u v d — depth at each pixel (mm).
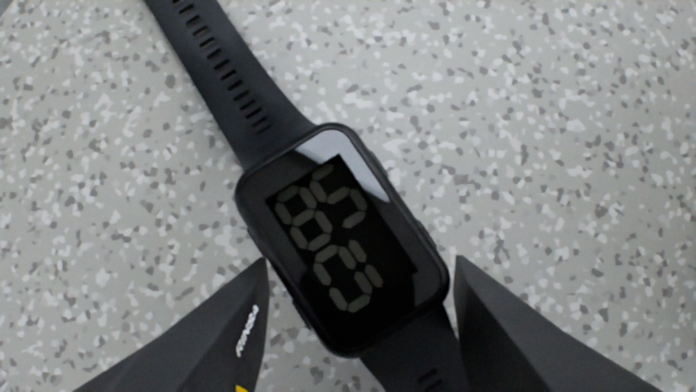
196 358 84
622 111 161
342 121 162
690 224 154
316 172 116
